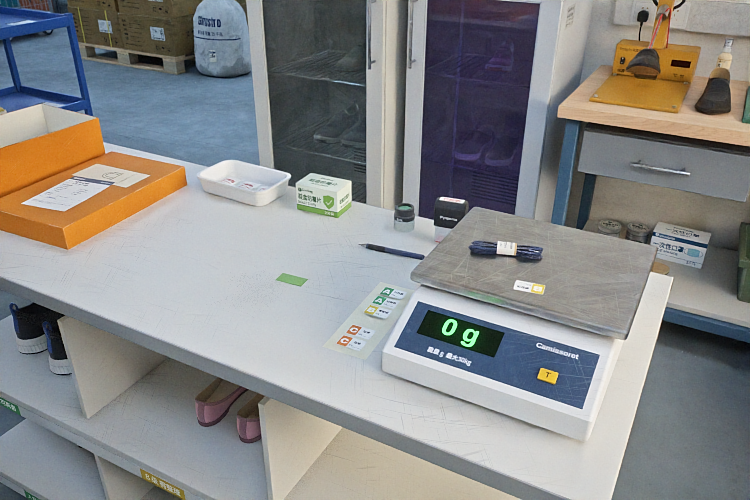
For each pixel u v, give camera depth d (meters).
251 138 4.117
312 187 1.328
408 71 2.348
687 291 2.256
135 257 1.191
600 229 2.512
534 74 2.138
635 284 0.911
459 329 0.881
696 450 1.861
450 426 0.824
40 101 3.078
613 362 0.851
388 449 1.271
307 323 1.015
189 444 1.279
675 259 2.423
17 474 1.607
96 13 5.642
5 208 1.262
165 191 1.417
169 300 1.069
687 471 1.794
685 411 1.999
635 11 2.339
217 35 5.205
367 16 2.246
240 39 5.277
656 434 1.915
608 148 2.075
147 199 1.372
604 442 0.801
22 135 1.574
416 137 2.446
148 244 1.234
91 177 1.398
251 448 1.271
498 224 1.069
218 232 1.278
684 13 2.269
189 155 3.855
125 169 1.438
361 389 0.883
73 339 1.256
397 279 1.129
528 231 1.048
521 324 0.870
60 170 1.455
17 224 1.247
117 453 1.272
